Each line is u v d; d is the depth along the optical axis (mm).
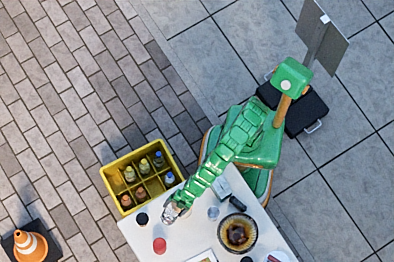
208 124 5147
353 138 5150
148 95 5193
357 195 5039
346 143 5139
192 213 4212
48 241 4826
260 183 4774
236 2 5415
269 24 5374
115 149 5076
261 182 4776
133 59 5266
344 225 4978
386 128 5179
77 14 5349
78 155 5057
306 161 5094
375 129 5177
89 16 5347
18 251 4629
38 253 4716
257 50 5314
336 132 5159
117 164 4843
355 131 5165
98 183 5006
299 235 4950
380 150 5134
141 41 5306
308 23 4334
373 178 5076
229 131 3611
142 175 4982
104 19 5345
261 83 5244
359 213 5004
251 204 4237
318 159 5101
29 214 4934
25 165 5025
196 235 4178
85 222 4930
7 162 5026
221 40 5327
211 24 5360
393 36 5379
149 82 5221
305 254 4914
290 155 5102
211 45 5314
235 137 3602
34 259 4739
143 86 5211
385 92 5254
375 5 5443
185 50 5297
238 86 5232
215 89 5221
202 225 4195
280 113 4070
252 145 4130
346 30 5379
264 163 4240
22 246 4509
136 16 5360
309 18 4287
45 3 5366
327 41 4258
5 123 5102
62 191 4983
